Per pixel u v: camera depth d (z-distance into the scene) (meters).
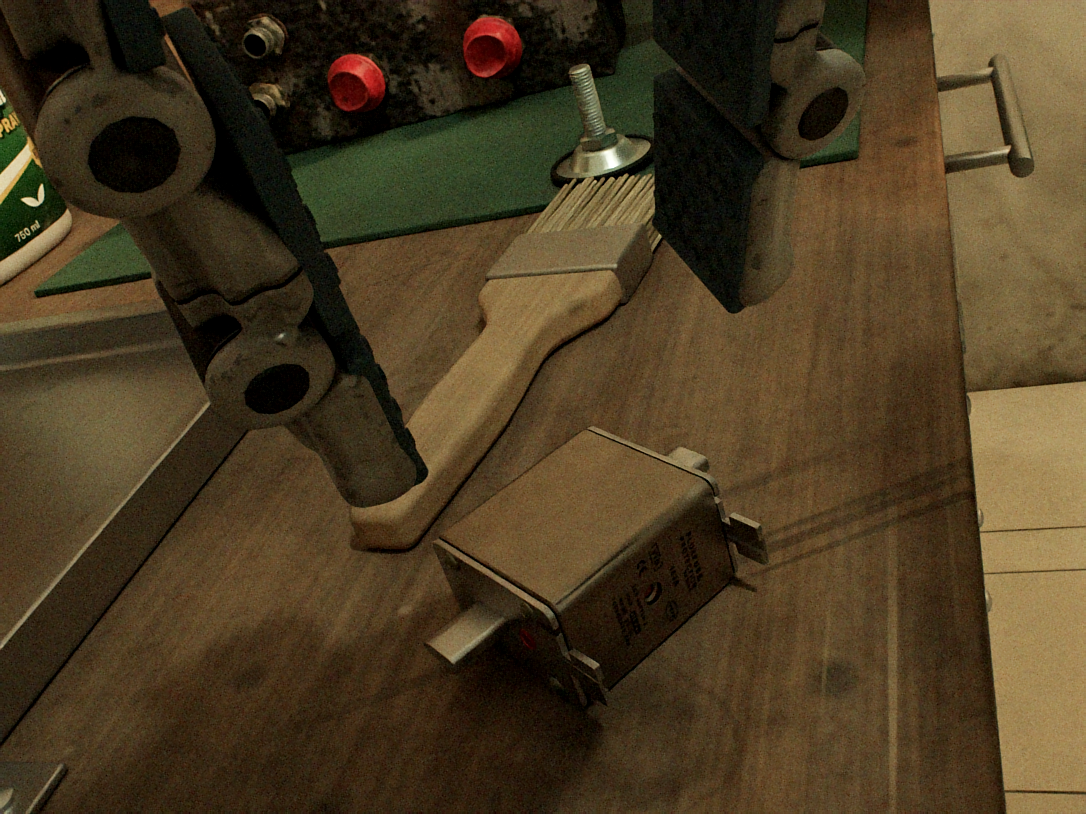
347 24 0.624
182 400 0.417
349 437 0.153
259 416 0.140
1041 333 1.618
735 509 0.280
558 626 0.225
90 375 0.463
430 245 0.492
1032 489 1.483
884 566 0.249
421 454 0.316
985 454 1.569
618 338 0.372
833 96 0.152
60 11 0.097
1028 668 1.245
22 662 0.289
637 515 0.240
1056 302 1.586
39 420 0.439
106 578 0.320
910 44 0.538
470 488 0.322
